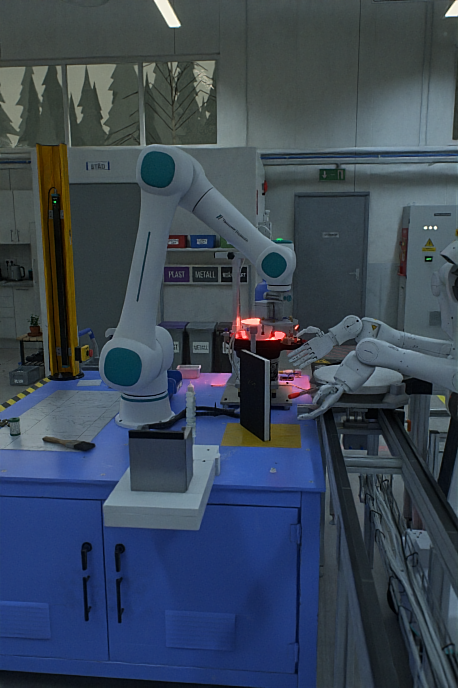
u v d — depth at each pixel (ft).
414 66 24.394
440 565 4.621
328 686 6.693
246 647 6.128
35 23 25.491
